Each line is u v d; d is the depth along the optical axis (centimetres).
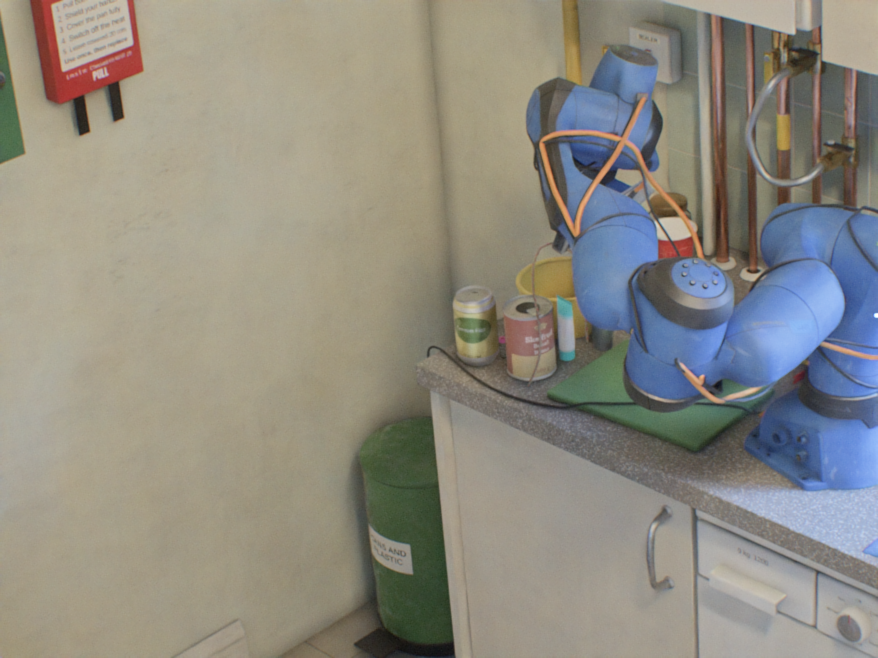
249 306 384.2
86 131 343.4
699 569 306.8
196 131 363.0
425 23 394.2
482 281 413.9
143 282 364.8
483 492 339.4
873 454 290.6
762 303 263.7
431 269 415.7
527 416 316.6
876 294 275.6
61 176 345.4
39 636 371.8
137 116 352.9
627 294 262.5
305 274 391.8
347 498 418.5
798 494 291.5
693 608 312.7
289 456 403.3
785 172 334.5
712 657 313.2
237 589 404.1
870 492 290.4
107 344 363.2
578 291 266.0
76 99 340.0
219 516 394.8
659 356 259.9
